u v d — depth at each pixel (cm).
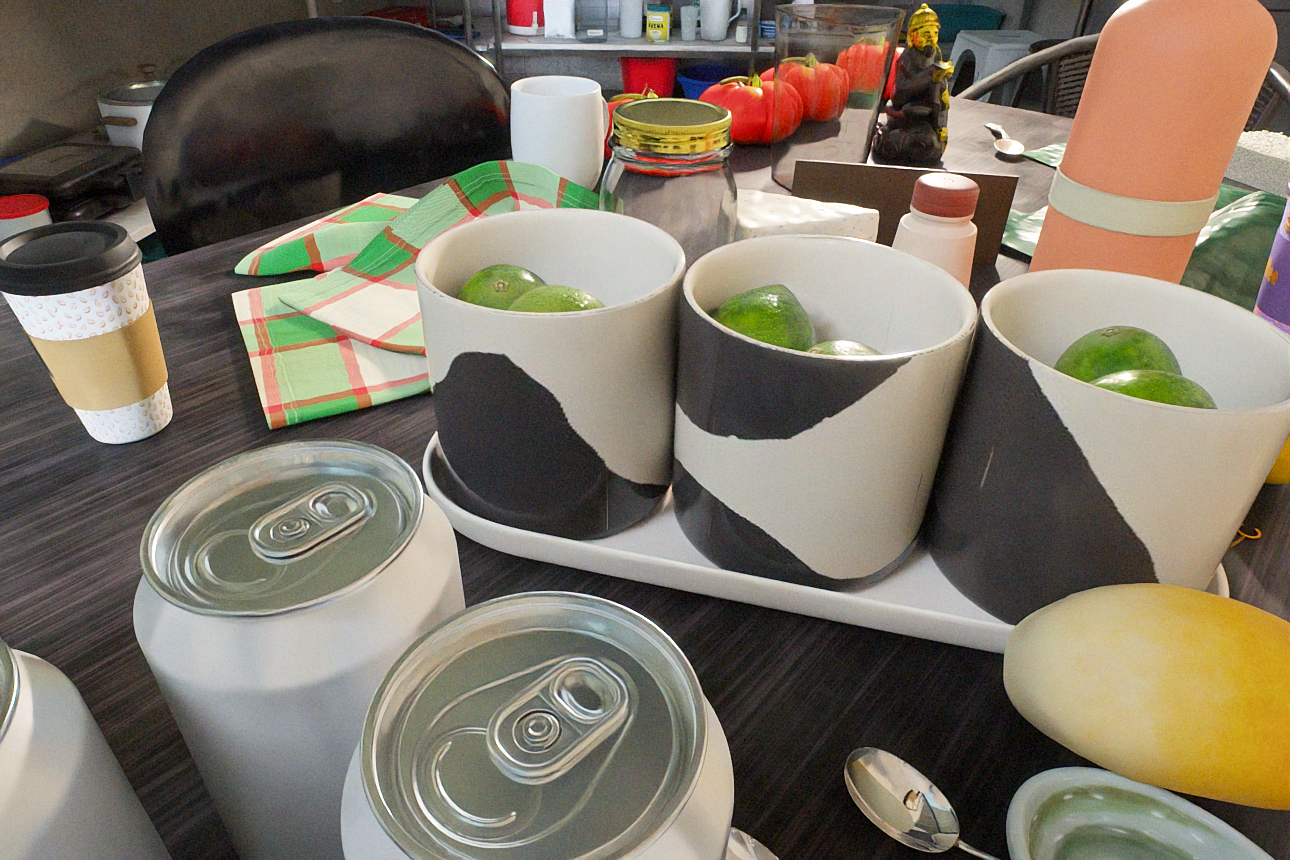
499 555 39.1
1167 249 42.5
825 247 39.2
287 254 63.5
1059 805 27.4
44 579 37.2
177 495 17.8
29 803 13.2
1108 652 25.2
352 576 16.6
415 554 17.3
